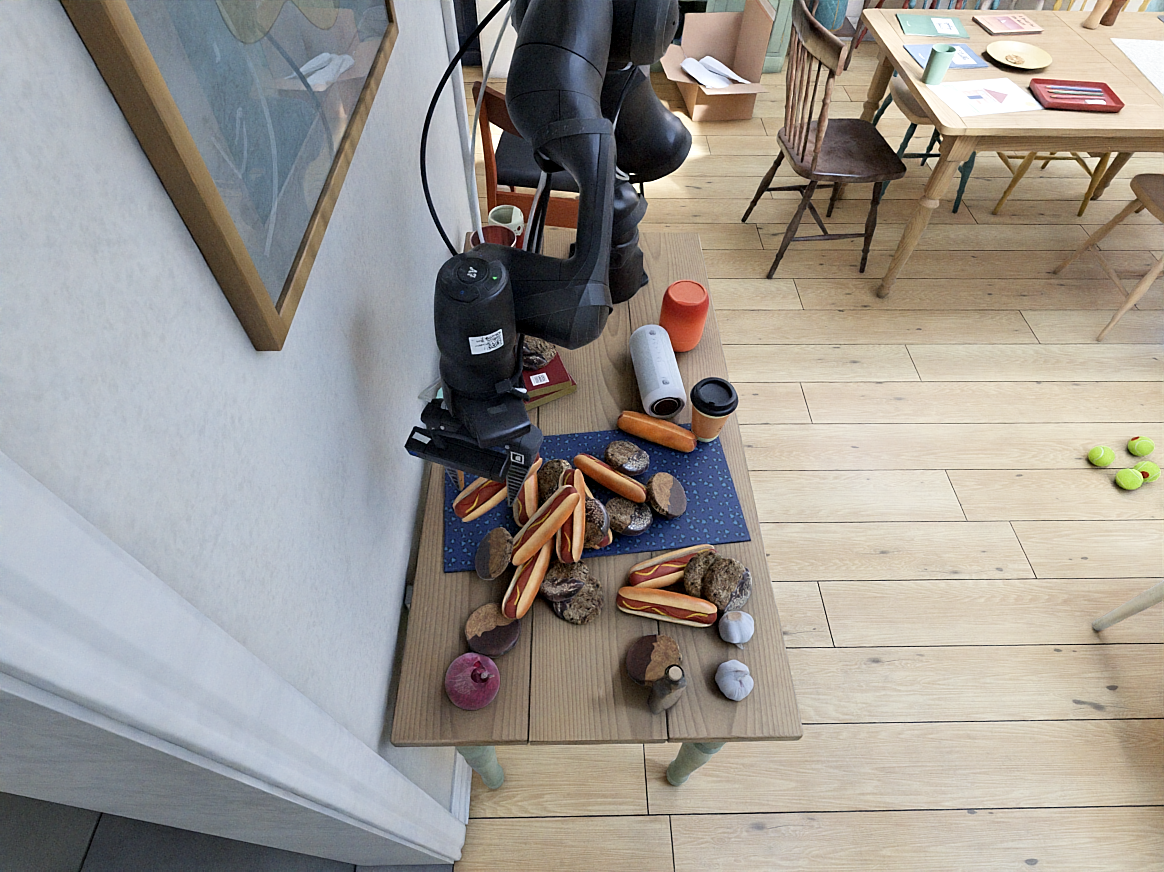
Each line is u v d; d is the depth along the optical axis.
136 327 0.376
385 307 0.896
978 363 2.358
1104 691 1.654
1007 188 2.851
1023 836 1.457
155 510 0.393
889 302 2.554
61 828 1.436
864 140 2.439
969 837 1.455
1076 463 2.091
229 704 0.442
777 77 3.728
